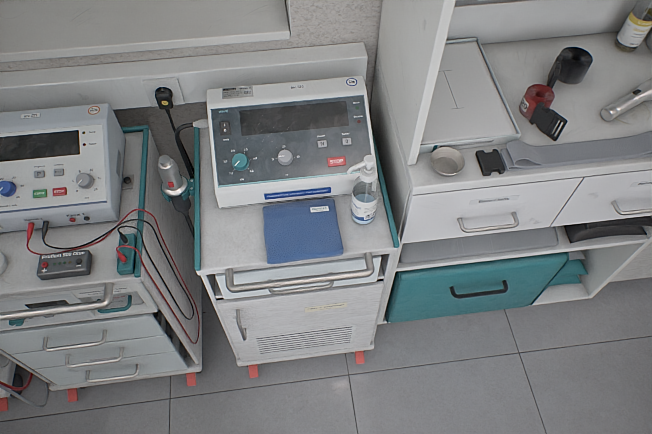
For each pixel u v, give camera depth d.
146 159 1.269
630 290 1.954
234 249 1.151
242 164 1.147
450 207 1.176
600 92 1.237
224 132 1.171
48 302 1.159
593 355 1.825
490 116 1.166
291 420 1.708
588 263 1.813
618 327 1.878
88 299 1.222
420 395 1.751
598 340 1.853
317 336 1.555
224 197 1.172
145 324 1.322
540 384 1.772
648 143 1.131
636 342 1.850
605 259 1.714
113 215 1.165
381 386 1.766
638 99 1.184
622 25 1.334
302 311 1.384
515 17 1.268
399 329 1.871
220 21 1.254
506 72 1.272
